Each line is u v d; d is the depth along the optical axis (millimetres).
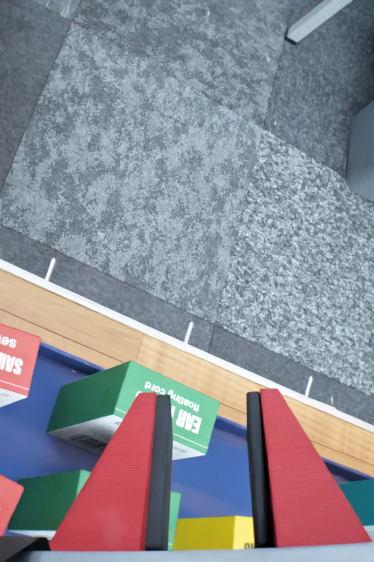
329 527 94
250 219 1888
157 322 1701
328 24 2202
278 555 59
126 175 1753
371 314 2003
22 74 1687
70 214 1663
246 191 1903
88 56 1781
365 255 2042
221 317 1782
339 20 2230
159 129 1826
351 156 2081
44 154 1667
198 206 1825
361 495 572
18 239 1593
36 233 1615
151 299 1708
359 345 1959
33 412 550
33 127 1670
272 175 1955
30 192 1631
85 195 1691
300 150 2022
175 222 1784
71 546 93
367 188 2037
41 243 1615
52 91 1713
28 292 573
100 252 1676
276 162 1972
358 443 685
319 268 1955
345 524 95
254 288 1845
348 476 660
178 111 1865
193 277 1772
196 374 624
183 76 1898
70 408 529
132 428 117
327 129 2089
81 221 1672
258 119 1979
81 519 98
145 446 113
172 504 472
